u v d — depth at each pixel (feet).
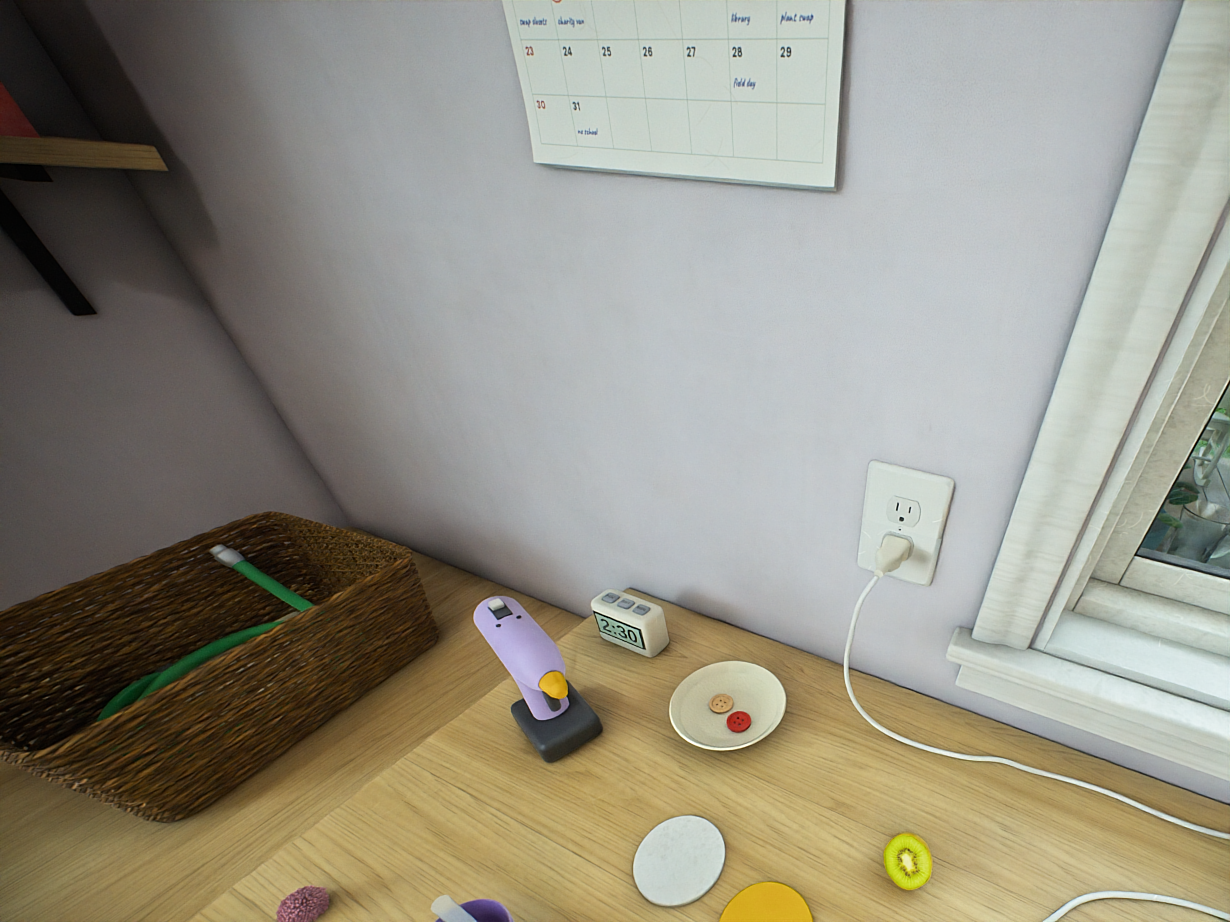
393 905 1.350
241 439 2.779
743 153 1.208
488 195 1.562
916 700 2.027
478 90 1.391
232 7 1.544
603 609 2.030
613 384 1.792
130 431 2.433
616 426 1.901
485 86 1.377
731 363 1.559
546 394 1.951
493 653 2.553
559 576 2.679
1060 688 1.611
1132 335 1.101
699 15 1.094
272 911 1.321
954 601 1.740
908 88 1.040
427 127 1.514
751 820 1.598
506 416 2.117
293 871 1.398
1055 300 1.144
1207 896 1.510
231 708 1.829
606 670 2.040
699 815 1.599
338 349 2.315
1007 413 1.323
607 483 2.105
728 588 2.181
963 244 1.153
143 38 1.746
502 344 1.894
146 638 2.188
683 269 1.449
